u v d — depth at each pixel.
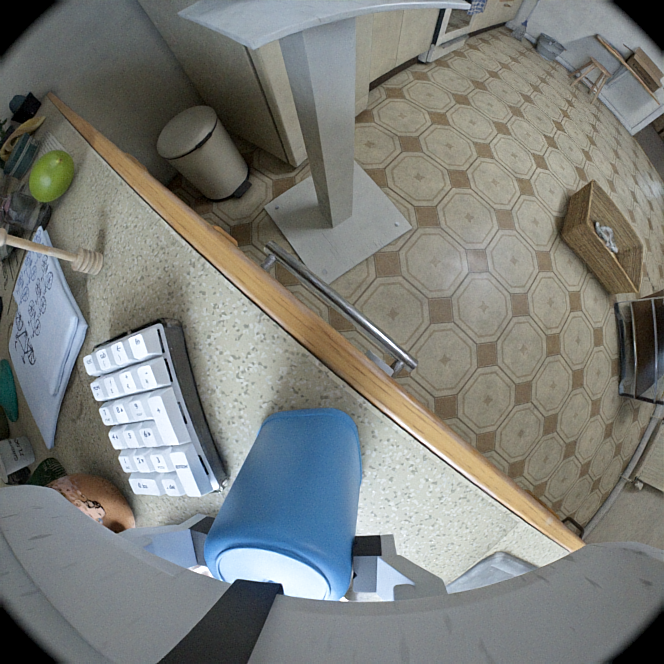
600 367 0.983
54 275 0.150
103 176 0.166
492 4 0.556
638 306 0.809
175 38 0.394
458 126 1.032
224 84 0.631
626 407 0.959
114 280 0.163
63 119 0.181
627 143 0.917
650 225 0.926
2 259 0.168
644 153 0.890
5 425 0.174
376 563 0.062
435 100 1.038
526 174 1.011
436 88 1.036
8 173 0.139
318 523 0.065
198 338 0.158
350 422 0.145
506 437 1.020
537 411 1.010
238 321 0.157
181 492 0.133
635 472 0.833
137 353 0.127
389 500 0.151
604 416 0.976
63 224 0.170
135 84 0.512
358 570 0.062
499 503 0.148
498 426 1.023
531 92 0.993
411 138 1.047
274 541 0.055
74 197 0.169
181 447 0.136
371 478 0.152
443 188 1.039
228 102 0.757
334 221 0.992
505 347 1.024
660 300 0.786
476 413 1.030
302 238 1.060
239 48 0.407
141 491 0.134
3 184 0.175
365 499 0.152
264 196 1.083
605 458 0.967
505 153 1.018
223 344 0.157
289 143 0.855
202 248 0.158
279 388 0.155
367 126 1.058
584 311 0.993
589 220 0.985
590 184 0.774
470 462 0.148
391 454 0.152
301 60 0.280
